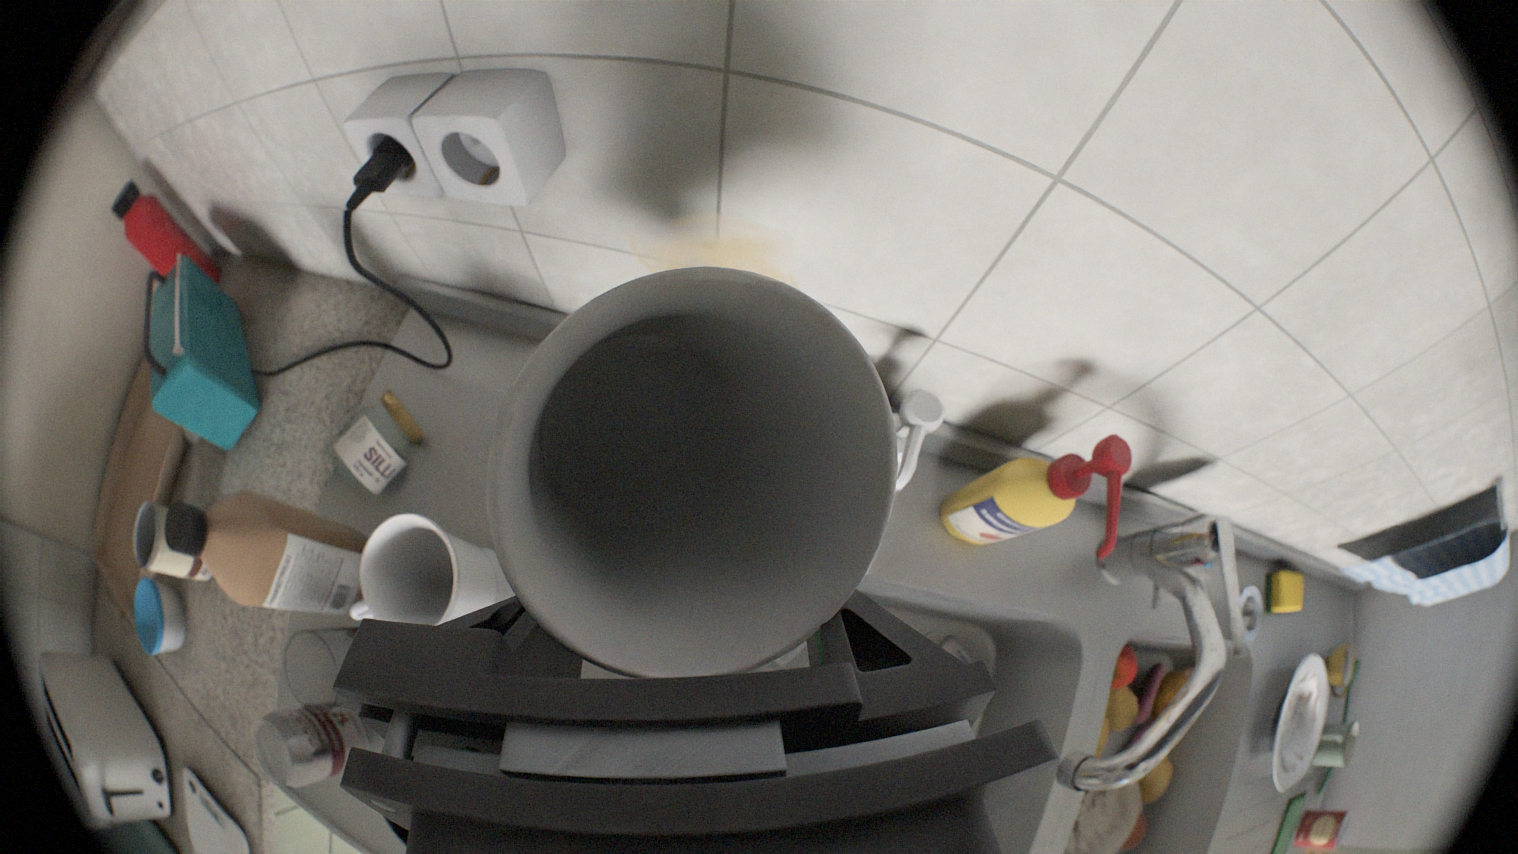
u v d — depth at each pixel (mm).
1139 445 351
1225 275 174
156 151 181
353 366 411
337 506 362
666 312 92
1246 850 302
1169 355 245
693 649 99
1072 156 162
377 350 421
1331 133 78
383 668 58
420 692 56
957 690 87
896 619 105
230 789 208
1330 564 435
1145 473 390
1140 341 246
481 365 430
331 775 227
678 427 182
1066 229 199
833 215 241
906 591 433
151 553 221
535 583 79
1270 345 194
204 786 189
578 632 84
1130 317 233
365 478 327
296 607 247
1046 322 264
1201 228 160
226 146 210
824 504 119
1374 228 92
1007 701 486
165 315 243
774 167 220
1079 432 365
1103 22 103
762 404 144
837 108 180
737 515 148
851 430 110
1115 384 292
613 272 337
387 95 170
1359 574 341
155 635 206
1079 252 208
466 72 177
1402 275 94
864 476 110
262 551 206
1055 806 343
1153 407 298
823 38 149
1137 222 176
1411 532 255
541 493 113
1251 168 119
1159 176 149
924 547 422
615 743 57
